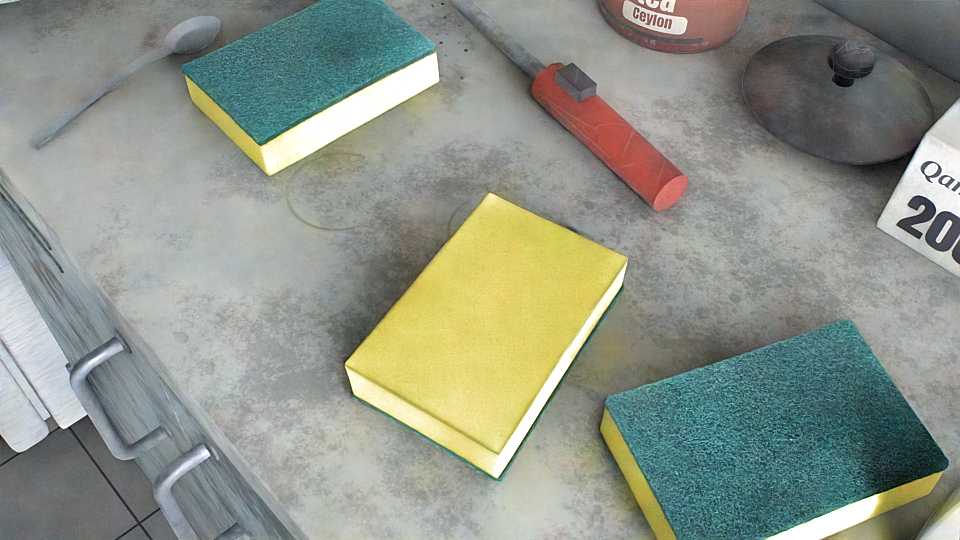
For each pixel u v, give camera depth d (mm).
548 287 395
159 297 416
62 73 506
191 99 496
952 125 406
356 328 409
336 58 482
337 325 409
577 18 545
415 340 377
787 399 365
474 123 489
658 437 353
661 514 341
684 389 366
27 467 1280
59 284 680
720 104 503
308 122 461
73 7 542
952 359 405
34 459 1288
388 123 488
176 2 546
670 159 476
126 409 832
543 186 463
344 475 366
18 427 1208
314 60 481
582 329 385
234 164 467
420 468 369
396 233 442
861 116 474
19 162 465
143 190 455
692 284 428
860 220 454
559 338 379
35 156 468
